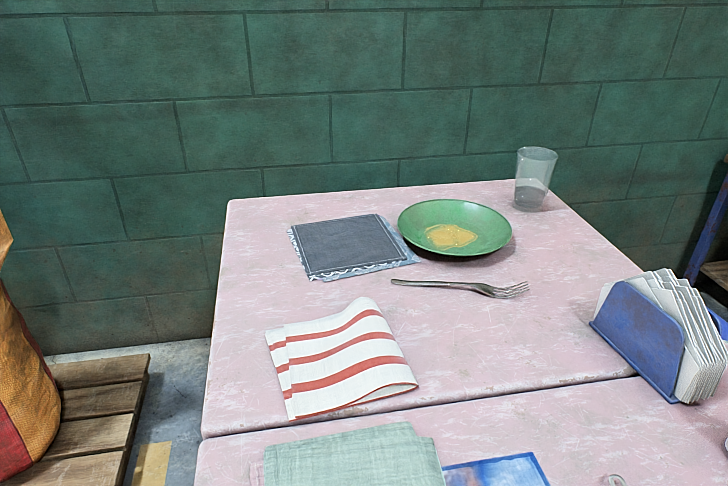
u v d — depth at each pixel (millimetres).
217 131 1323
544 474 470
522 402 544
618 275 752
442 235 841
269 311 674
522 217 907
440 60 1331
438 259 786
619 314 598
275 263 774
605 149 1571
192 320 1629
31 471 1146
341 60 1285
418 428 515
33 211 1347
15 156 1265
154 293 1549
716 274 1769
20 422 1074
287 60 1262
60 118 1237
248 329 643
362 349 576
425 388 561
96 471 1147
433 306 686
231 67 1246
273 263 774
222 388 559
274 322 655
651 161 1627
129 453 1289
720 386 566
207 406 539
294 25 1222
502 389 566
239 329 643
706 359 514
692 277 1842
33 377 1109
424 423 520
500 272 757
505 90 1408
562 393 556
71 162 1297
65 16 1127
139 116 1268
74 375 1397
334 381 555
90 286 1497
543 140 1514
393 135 1418
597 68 1423
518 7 1296
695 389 529
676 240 1832
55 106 1221
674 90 1505
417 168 1487
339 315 648
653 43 1414
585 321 661
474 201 961
